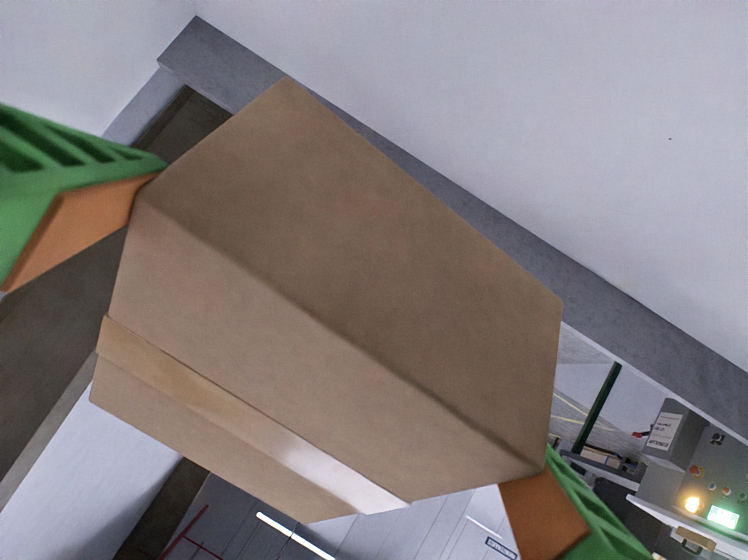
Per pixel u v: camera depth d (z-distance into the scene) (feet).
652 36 0.847
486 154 1.454
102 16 1.344
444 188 1.708
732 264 1.270
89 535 23.090
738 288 1.347
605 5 0.845
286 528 43.681
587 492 0.316
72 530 19.991
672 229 1.281
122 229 8.826
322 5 1.268
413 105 1.440
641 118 1.017
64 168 0.186
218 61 1.668
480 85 1.202
